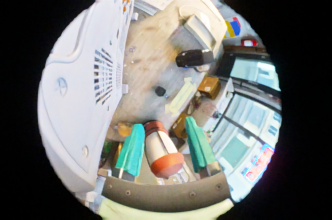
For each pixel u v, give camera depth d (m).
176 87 0.270
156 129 0.239
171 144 0.202
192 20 0.160
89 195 0.165
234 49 1.112
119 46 0.102
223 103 1.037
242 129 0.774
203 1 0.115
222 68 1.399
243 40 0.641
